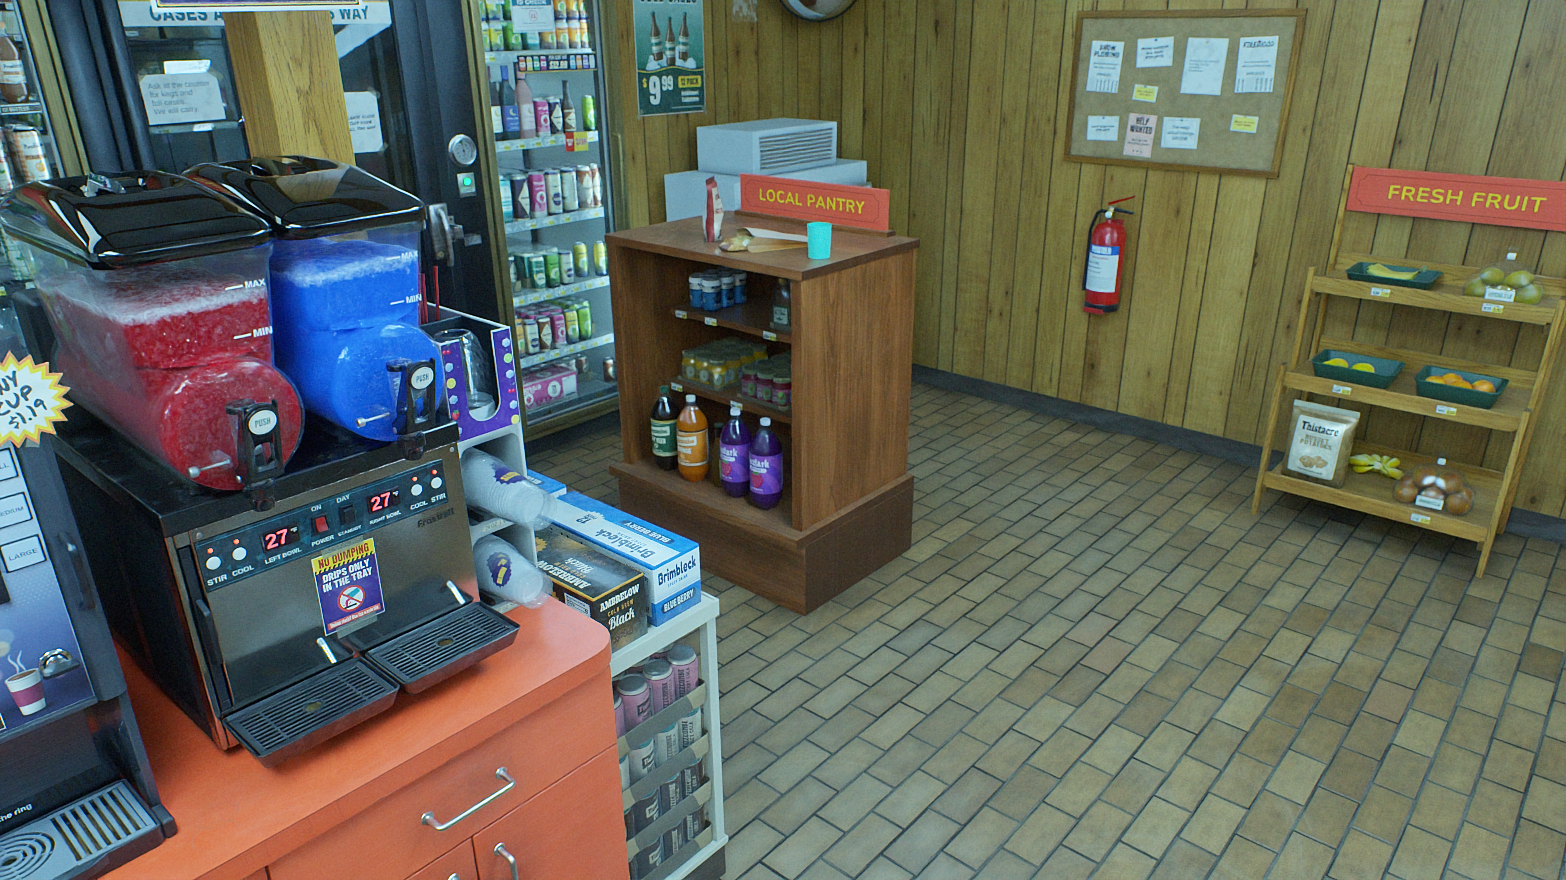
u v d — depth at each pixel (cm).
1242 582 354.3
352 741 146.5
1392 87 370.0
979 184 492.0
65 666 116.4
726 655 316.6
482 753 155.7
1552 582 352.4
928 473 441.3
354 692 145.3
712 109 491.5
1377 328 396.8
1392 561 366.9
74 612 117.5
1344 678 302.7
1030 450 463.6
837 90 530.0
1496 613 334.6
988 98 475.6
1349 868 235.5
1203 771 266.1
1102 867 236.4
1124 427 479.5
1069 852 240.8
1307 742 276.3
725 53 488.8
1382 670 306.2
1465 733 279.1
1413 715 286.5
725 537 351.6
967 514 404.6
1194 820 249.9
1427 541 380.5
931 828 248.3
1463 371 366.3
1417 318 386.8
